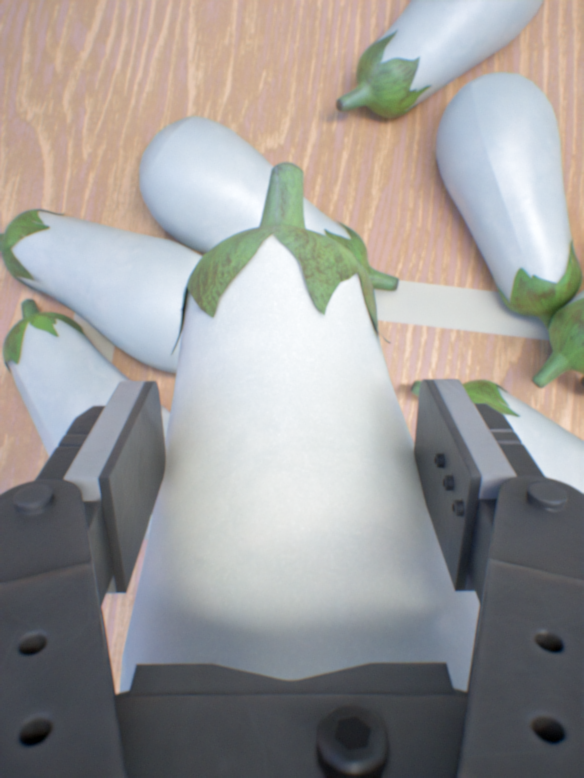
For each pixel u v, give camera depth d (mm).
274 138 448
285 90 455
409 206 441
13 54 456
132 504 104
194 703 57
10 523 79
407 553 107
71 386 348
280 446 116
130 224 434
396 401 142
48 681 52
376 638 95
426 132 452
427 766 51
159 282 346
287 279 139
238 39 462
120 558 97
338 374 129
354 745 50
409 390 416
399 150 449
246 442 118
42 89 451
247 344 131
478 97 382
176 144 363
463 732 53
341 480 112
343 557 102
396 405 139
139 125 448
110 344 417
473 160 383
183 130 367
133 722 55
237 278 141
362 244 391
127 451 101
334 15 468
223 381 129
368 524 108
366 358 137
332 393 125
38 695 51
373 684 60
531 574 63
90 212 434
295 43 463
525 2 408
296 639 94
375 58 409
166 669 61
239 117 451
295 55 461
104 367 365
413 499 117
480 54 424
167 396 412
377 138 450
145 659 105
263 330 133
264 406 122
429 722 55
